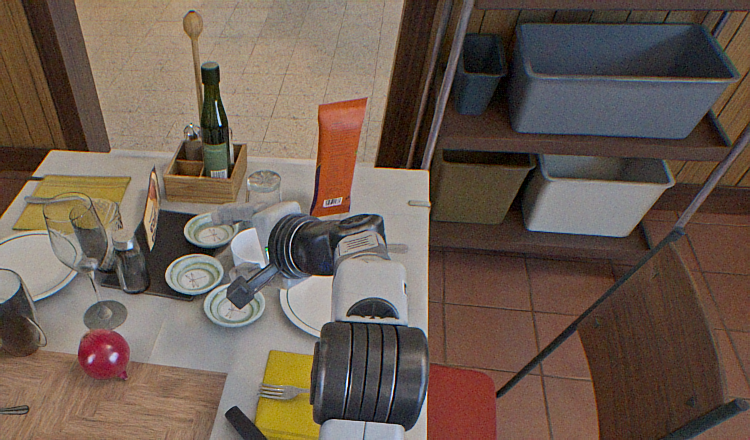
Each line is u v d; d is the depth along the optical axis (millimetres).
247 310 816
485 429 1019
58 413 735
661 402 704
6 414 739
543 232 1805
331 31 3231
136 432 708
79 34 2164
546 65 1668
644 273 801
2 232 986
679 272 743
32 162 2483
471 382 1085
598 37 1588
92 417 727
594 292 1846
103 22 3545
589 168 1874
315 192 900
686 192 1997
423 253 879
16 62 2129
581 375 1647
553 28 1594
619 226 1733
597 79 1384
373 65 2937
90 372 719
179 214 978
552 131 1527
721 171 1451
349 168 865
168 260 905
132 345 801
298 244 530
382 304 340
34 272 903
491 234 1816
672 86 1374
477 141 1518
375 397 322
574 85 1416
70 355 796
